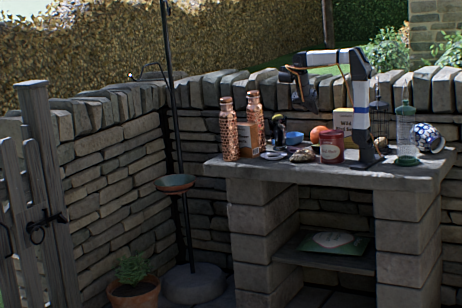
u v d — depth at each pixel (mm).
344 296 3157
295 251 2939
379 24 14181
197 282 3253
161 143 3490
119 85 3342
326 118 3027
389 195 2518
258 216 2858
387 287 2635
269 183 2879
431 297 2721
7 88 7035
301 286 3263
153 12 9308
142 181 3365
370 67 2521
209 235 3575
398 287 2614
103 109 3067
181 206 3601
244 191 2862
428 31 6483
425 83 2768
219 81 3315
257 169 2716
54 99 3024
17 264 2936
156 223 3500
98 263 3108
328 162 2643
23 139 2656
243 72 3375
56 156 2718
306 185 3188
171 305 3228
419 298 2577
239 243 2945
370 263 2747
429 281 2671
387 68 7787
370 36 14334
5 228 2457
